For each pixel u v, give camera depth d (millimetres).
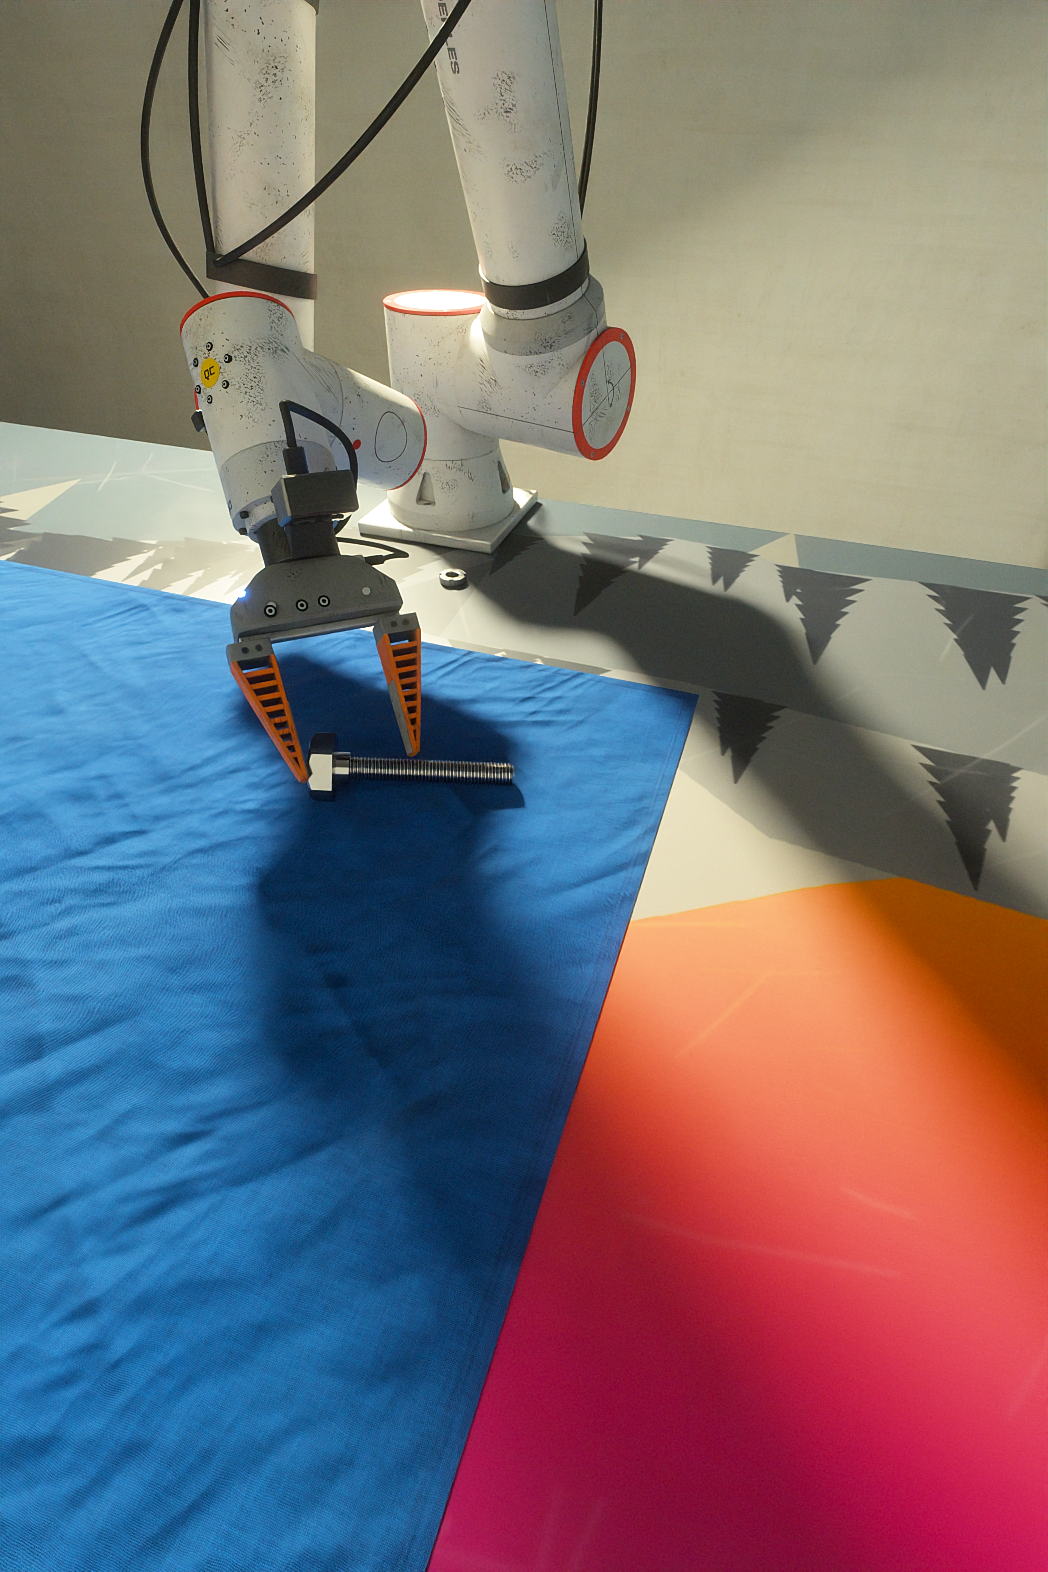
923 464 1999
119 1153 379
